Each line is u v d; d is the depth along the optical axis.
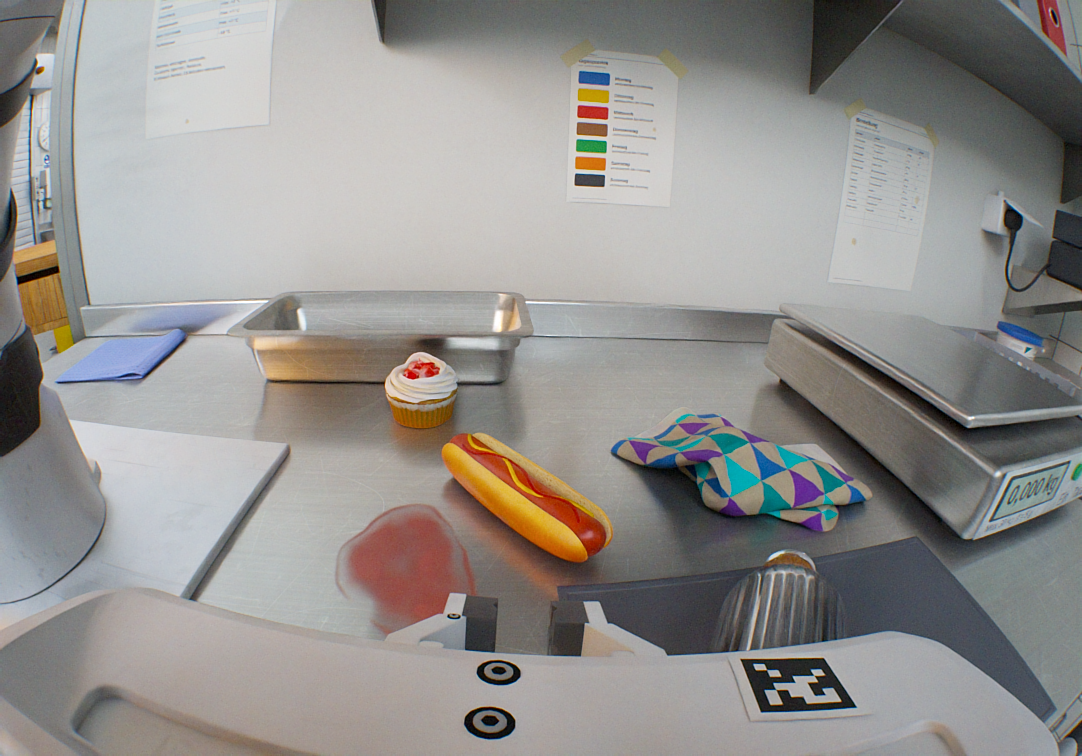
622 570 0.285
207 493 0.302
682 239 0.677
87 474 0.261
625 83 0.581
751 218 0.672
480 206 0.633
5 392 0.171
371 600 0.249
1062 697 0.132
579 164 0.621
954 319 0.784
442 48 0.543
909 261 0.723
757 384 0.564
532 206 0.640
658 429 0.448
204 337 0.612
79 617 0.062
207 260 0.614
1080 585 0.212
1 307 0.169
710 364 0.616
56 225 0.541
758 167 0.642
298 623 0.227
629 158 0.624
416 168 0.603
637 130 0.609
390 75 0.550
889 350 0.408
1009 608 0.219
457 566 0.281
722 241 0.683
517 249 0.662
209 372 0.507
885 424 0.372
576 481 0.370
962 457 0.283
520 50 0.554
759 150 0.632
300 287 0.648
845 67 0.583
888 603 0.244
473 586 0.267
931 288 0.750
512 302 0.614
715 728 0.065
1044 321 0.822
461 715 0.068
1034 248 0.738
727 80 0.588
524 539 0.307
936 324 0.539
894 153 0.642
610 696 0.076
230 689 0.062
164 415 0.408
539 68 0.566
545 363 0.587
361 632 0.228
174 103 0.515
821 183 0.658
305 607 0.238
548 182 0.629
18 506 0.178
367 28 0.520
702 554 0.298
